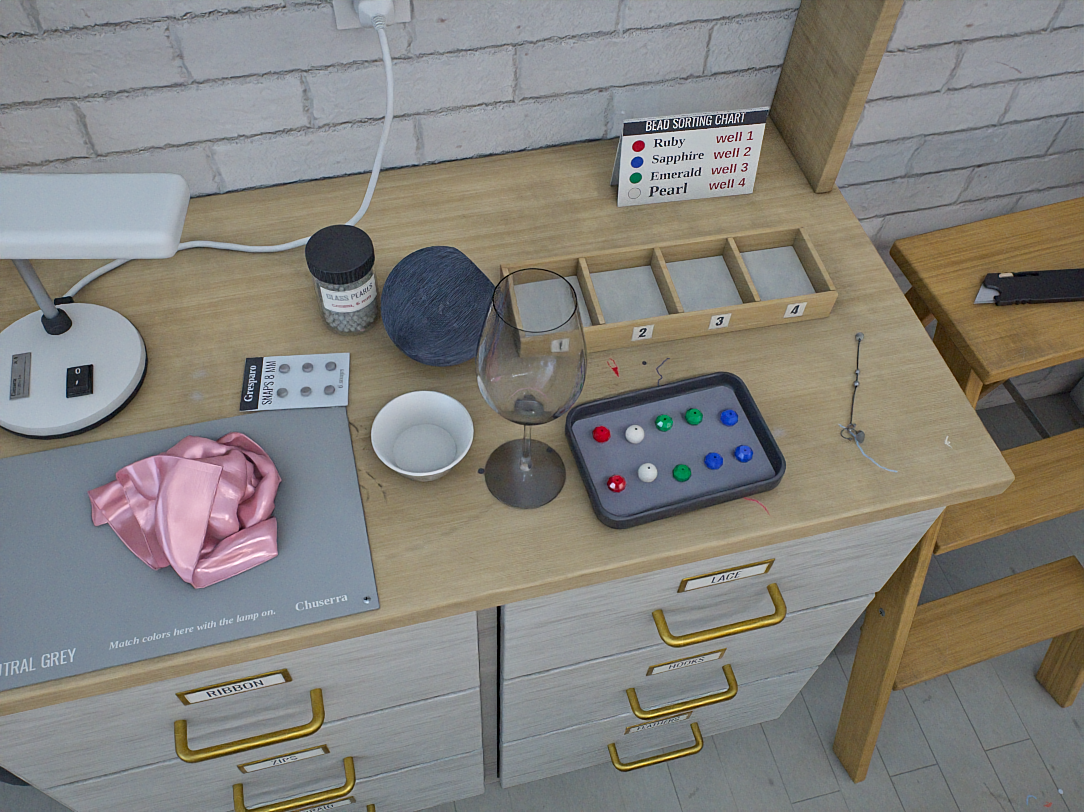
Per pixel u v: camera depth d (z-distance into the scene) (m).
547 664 0.977
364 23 0.846
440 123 1.013
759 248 0.977
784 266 0.968
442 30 0.925
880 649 1.285
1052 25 1.117
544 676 1.006
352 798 1.200
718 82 1.062
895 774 1.496
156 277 0.940
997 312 0.960
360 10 0.837
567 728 1.198
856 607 1.081
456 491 0.816
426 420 0.846
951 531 1.144
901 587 1.196
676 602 0.924
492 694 1.068
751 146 0.996
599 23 0.962
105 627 0.734
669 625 0.973
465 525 0.798
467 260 0.839
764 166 1.064
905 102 1.159
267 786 1.077
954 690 1.576
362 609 0.750
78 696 0.727
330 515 0.795
